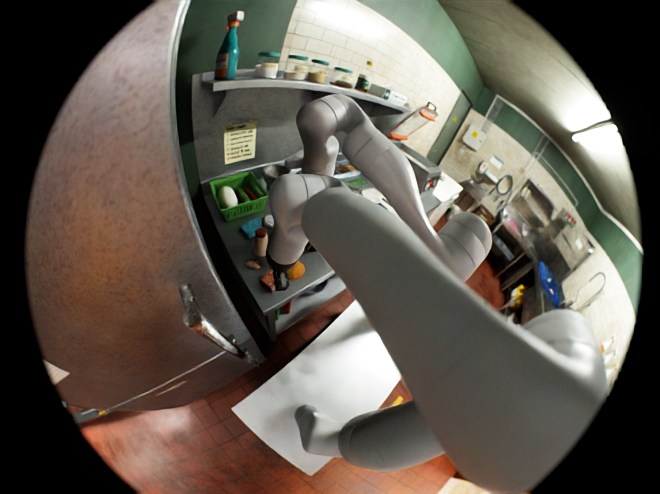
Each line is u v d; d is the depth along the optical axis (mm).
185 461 436
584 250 938
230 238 692
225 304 274
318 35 462
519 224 2219
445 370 56
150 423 506
